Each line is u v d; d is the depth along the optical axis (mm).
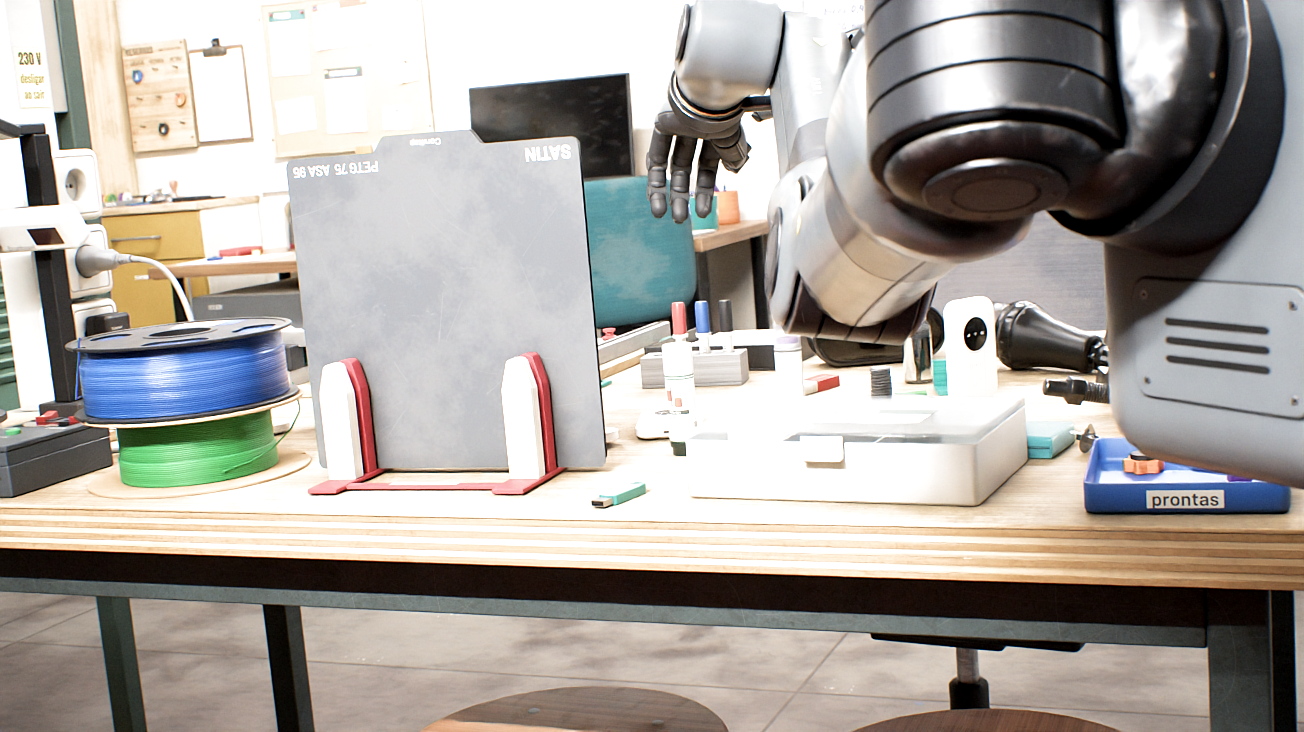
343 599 1357
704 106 1254
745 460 1195
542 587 1281
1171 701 2723
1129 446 1205
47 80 1912
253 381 1418
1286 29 609
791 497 1184
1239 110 605
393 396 1389
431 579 1320
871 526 1110
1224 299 653
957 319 1487
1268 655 1071
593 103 4783
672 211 1427
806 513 1146
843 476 1163
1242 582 1020
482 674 3156
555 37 4990
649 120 4917
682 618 1238
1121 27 619
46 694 3248
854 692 2891
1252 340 643
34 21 1894
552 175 1307
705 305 1740
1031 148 605
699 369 1737
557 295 1322
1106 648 3010
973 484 1121
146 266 5319
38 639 3643
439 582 1317
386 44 5202
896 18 628
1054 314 2120
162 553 1424
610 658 3190
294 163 1384
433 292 1360
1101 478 1164
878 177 655
